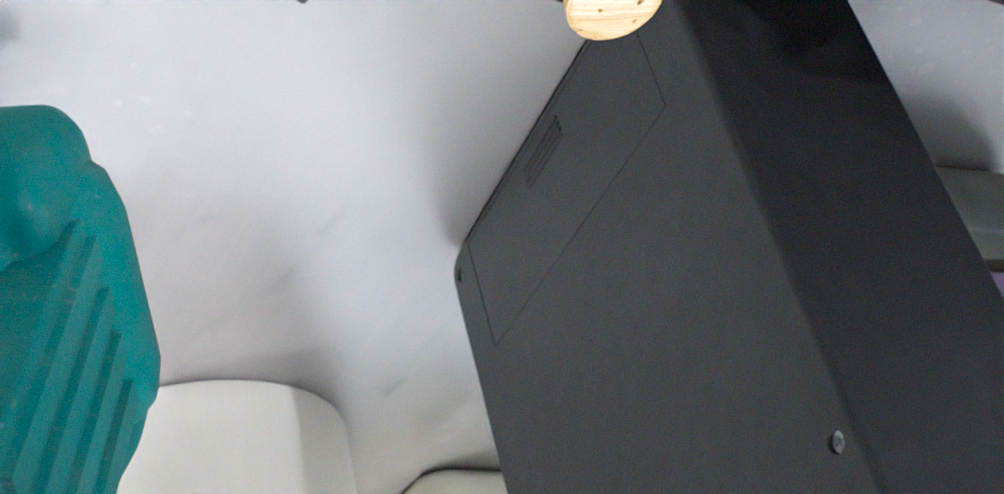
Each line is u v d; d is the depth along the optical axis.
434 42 0.332
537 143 0.365
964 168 0.452
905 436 0.245
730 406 0.278
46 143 0.101
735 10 0.309
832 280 0.264
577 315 0.340
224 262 0.392
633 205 0.316
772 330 0.265
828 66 0.311
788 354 0.260
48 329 0.091
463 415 0.523
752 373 0.271
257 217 0.377
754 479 0.269
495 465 0.574
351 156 0.363
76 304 0.096
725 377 0.280
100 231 0.104
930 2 0.367
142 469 0.429
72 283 0.098
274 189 0.367
